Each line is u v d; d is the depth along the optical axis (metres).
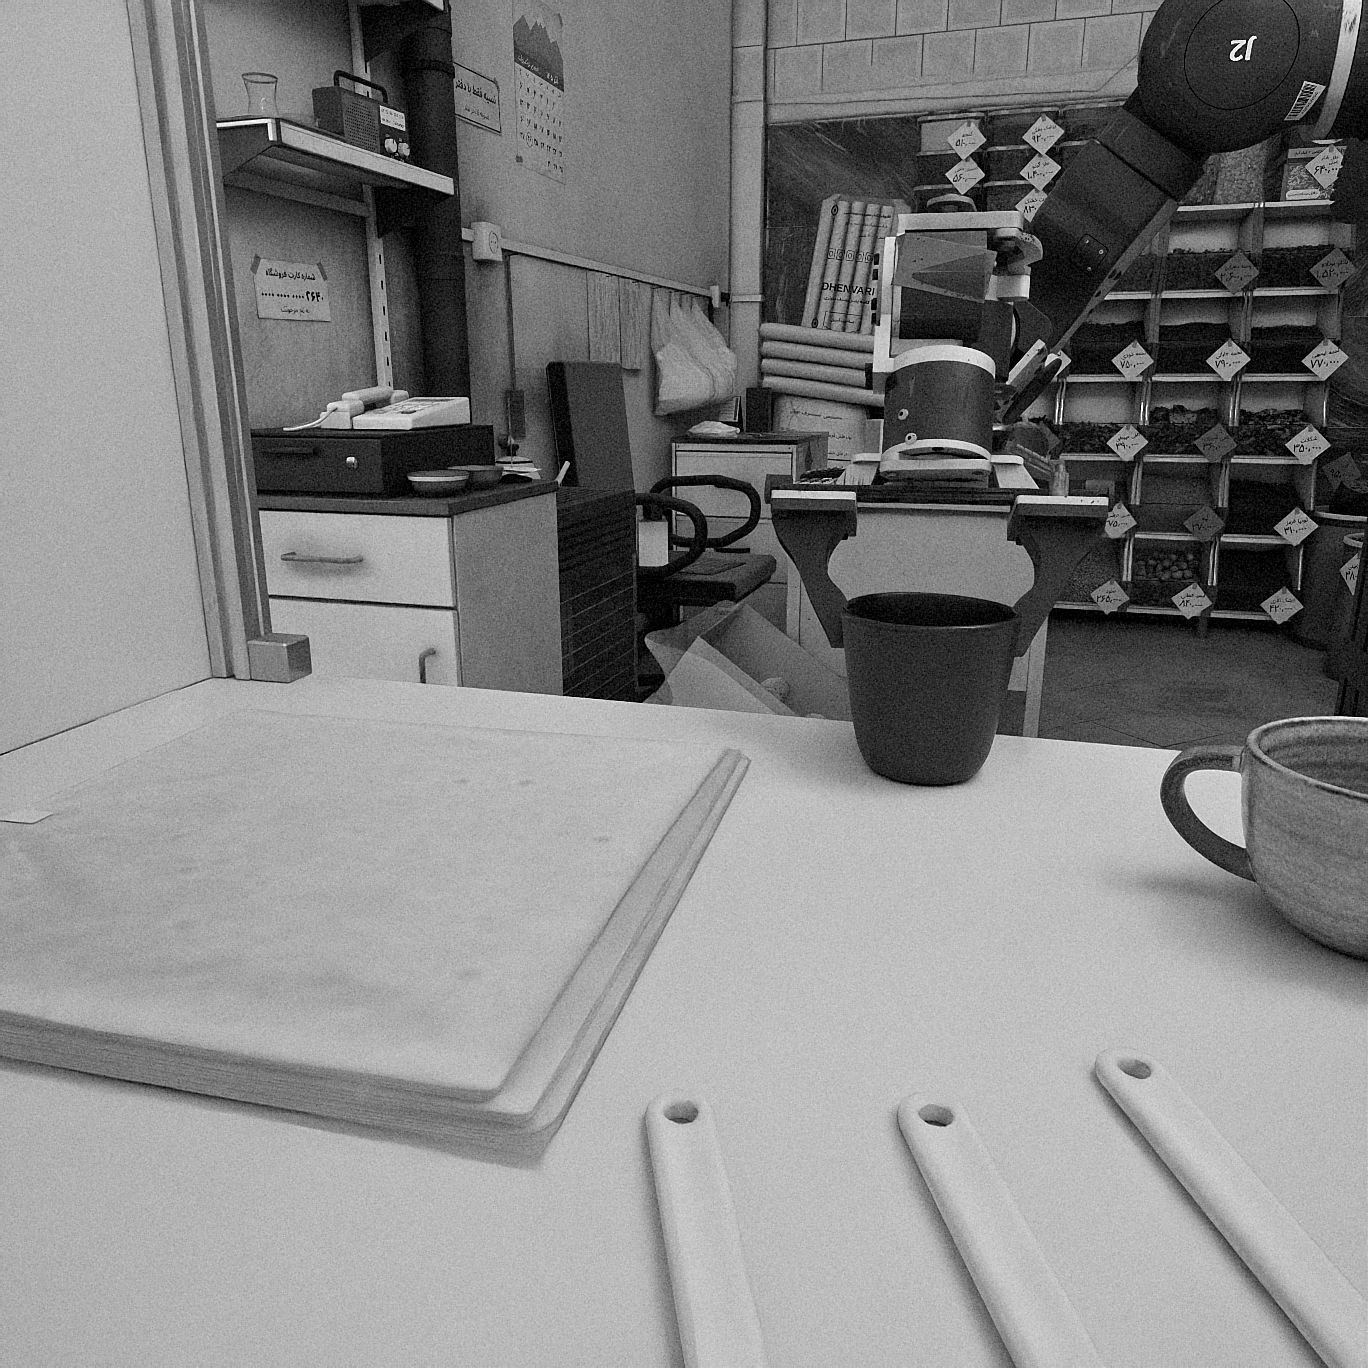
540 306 2.953
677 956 0.372
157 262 0.650
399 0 2.047
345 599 1.772
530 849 0.416
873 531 2.250
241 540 0.696
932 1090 0.301
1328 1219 0.255
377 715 0.640
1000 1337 0.224
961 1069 0.311
